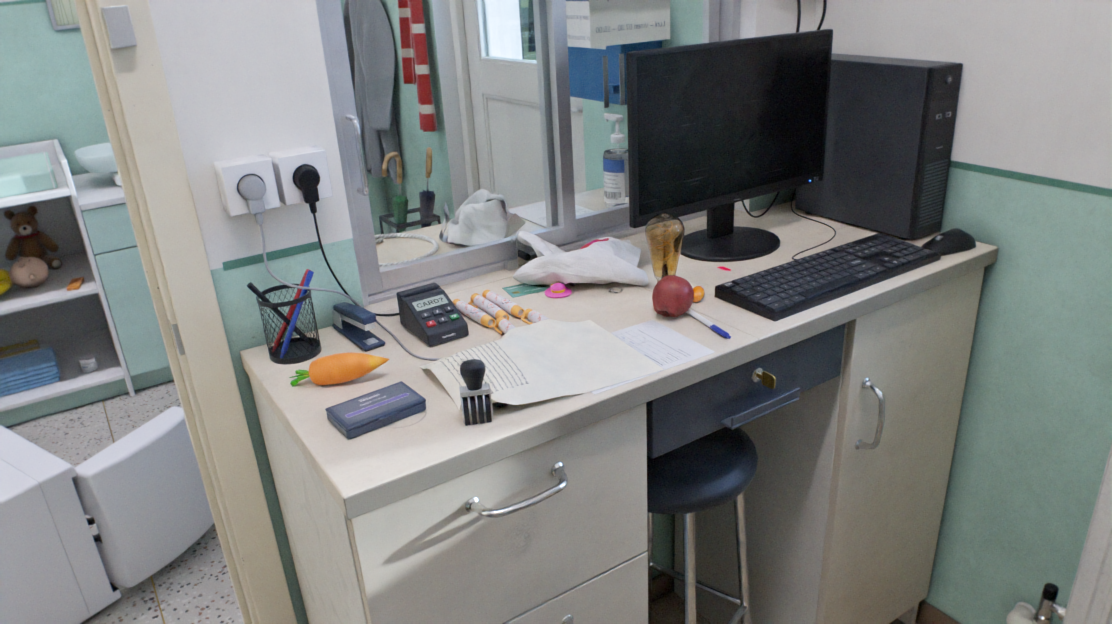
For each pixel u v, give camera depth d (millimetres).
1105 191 1331
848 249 1474
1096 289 1386
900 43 1576
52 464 1961
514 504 997
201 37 1093
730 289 1331
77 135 3365
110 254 3022
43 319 3489
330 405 1081
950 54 1496
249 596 1405
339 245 1297
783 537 1652
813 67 1551
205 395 1240
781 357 1273
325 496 995
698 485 1386
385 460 952
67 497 1957
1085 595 1408
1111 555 1356
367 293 1407
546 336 1212
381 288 1418
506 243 1533
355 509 900
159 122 1086
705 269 1482
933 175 1524
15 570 1879
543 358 1141
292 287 1236
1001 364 1577
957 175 1550
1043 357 1499
